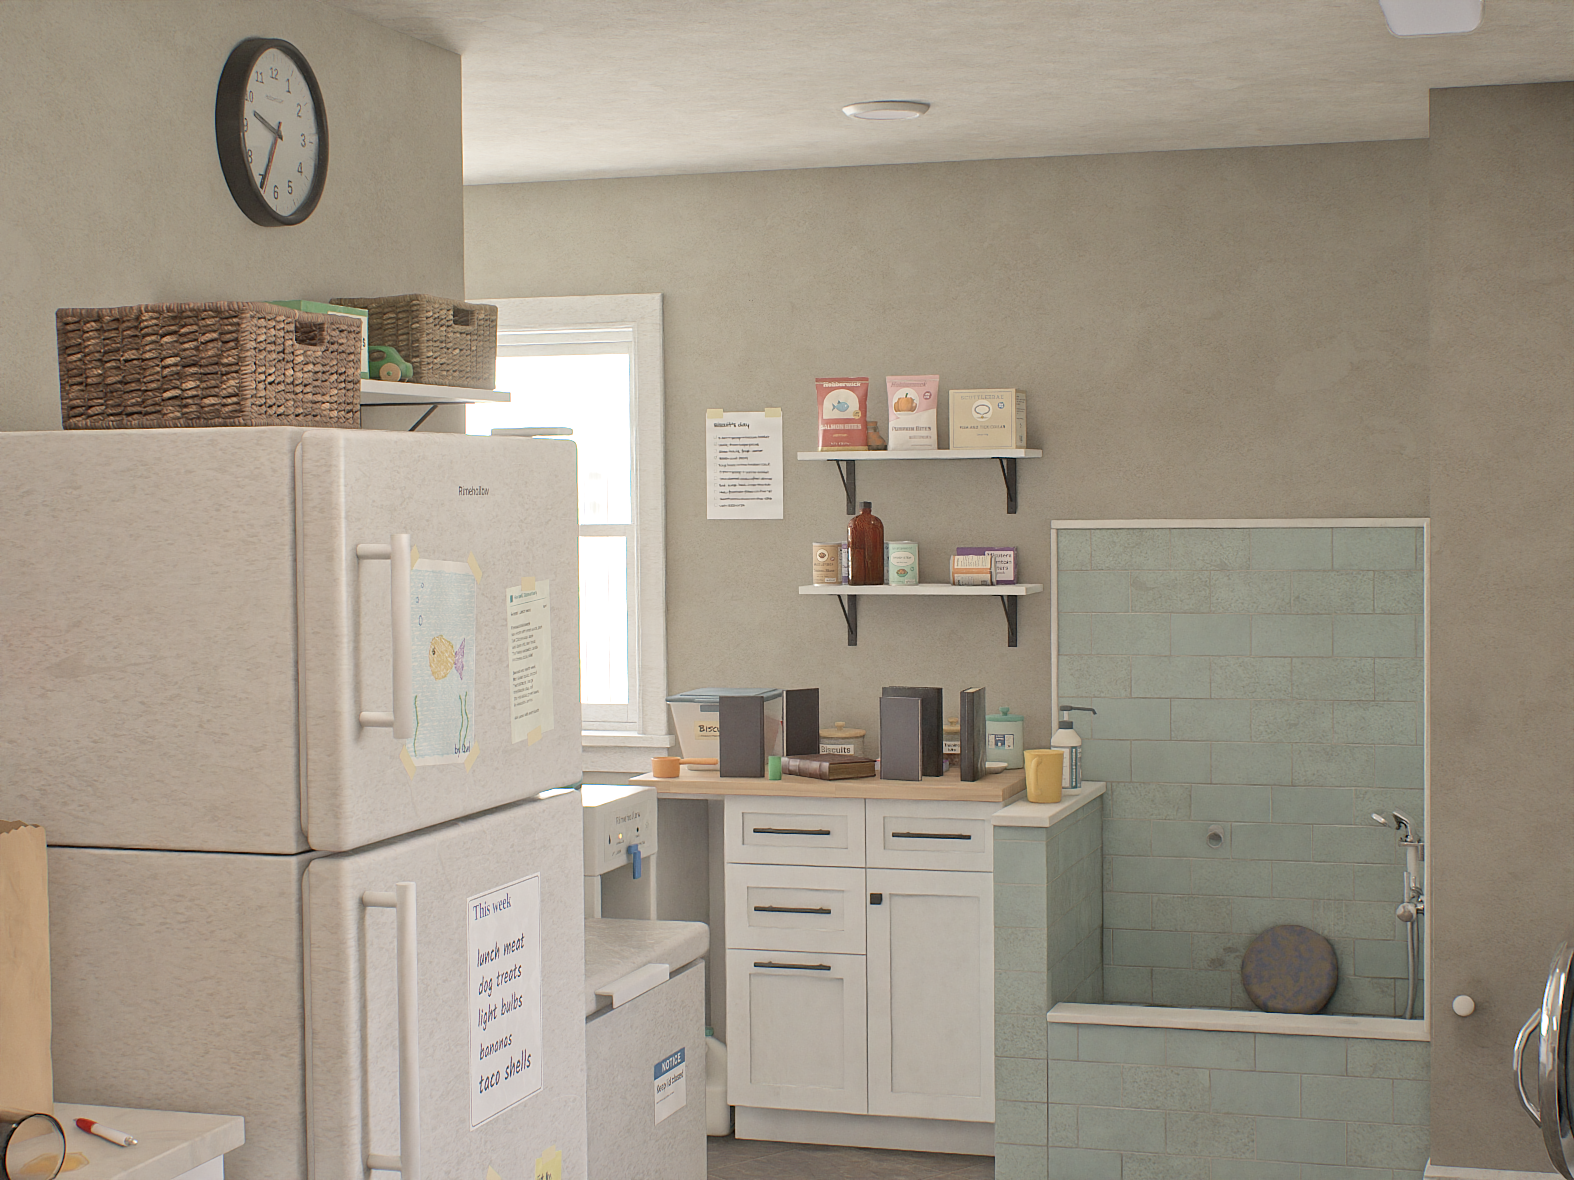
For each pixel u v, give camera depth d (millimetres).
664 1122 4240
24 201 3541
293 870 2884
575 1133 3507
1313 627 6331
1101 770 6503
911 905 6144
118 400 3029
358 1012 2891
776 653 6761
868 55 4961
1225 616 6394
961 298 6575
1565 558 5389
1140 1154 5811
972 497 6587
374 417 4561
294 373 3108
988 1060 6093
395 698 2875
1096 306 6472
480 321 4397
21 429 3536
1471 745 5461
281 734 2881
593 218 6869
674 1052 4284
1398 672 6273
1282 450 6347
